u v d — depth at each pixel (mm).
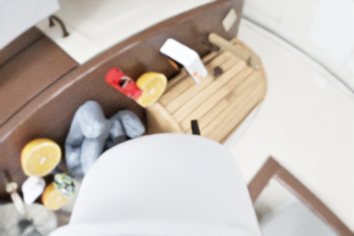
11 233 403
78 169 413
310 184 733
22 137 310
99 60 359
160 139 85
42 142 311
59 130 375
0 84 358
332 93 1006
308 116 908
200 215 56
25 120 297
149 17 460
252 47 1166
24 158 293
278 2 1067
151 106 515
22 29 292
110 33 425
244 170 771
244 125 705
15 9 252
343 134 859
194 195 62
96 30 442
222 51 632
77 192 553
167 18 464
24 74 368
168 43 438
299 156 799
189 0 520
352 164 771
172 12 474
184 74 559
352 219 635
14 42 448
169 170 71
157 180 67
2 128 285
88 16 481
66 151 400
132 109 520
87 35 439
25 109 305
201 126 542
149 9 497
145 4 505
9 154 303
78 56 385
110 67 378
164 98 524
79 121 371
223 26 571
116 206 62
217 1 501
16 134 296
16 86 351
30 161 306
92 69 349
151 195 63
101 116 375
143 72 460
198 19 468
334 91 1017
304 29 1060
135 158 78
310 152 808
